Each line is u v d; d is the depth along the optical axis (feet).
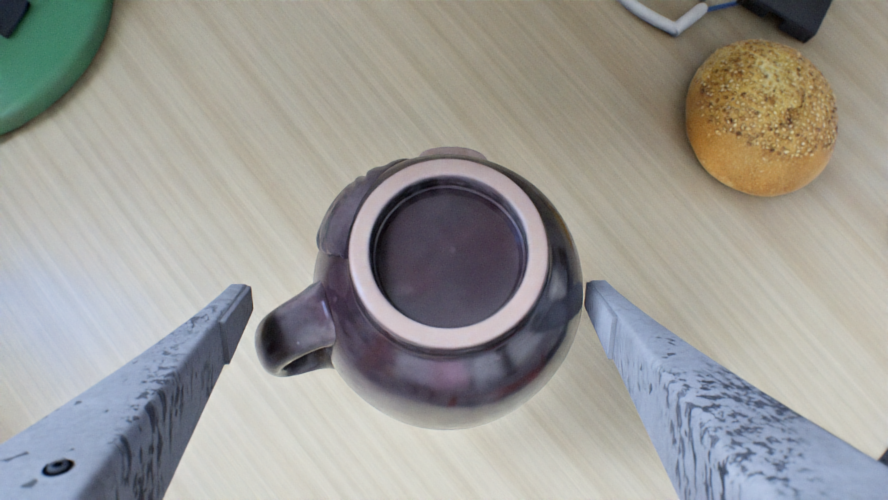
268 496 0.835
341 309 0.445
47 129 0.927
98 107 0.944
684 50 1.074
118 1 0.990
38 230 0.889
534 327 0.435
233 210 0.926
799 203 1.024
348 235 0.453
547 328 0.442
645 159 1.015
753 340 0.958
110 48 0.969
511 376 0.441
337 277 0.449
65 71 0.912
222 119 0.959
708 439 0.296
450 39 1.033
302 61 0.996
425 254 0.438
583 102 1.029
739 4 1.106
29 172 0.908
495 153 0.991
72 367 0.849
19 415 0.827
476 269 0.435
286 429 0.858
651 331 0.405
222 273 0.901
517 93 1.021
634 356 0.398
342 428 0.866
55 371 0.845
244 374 0.870
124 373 0.348
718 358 0.945
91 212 0.904
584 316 0.940
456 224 0.445
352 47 1.011
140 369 0.353
